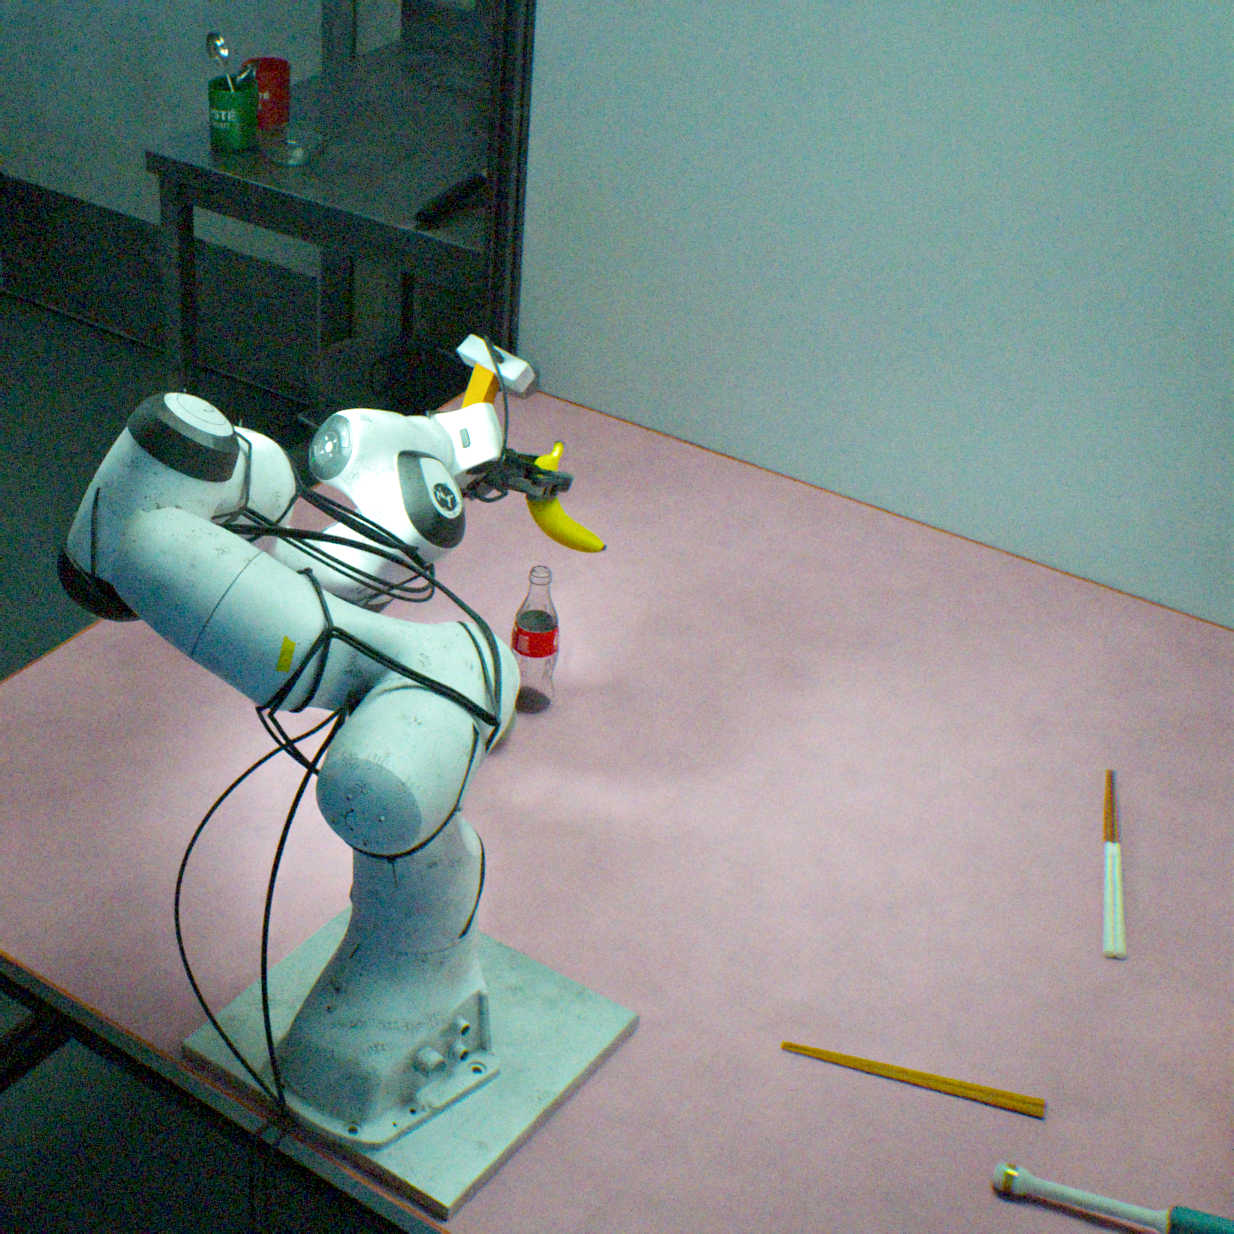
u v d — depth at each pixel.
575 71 2.828
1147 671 2.464
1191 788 2.284
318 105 3.671
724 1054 1.979
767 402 2.835
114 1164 2.834
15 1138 2.878
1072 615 2.564
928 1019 2.009
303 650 1.799
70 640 2.584
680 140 2.764
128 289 4.808
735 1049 1.984
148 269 4.738
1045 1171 1.852
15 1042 2.733
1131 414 2.507
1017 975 2.055
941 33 2.476
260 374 4.635
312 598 1.822
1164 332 2.442
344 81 3.767
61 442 4.497
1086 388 2.531
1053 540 2.638
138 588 1.839
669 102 2.752
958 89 2.489
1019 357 2.572
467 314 4.177
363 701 1.809
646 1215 1.825
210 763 2.372
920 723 2.394
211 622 1.813
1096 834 2.225
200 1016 2.042
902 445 2.726
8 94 4.817
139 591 1.839
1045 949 2.083
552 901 2.164
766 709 2.425
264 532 1.973
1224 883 2.156
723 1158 1.875
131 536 1.847
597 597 2.628
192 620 1.820
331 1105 1.900
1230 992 2.027
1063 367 2.540
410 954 1.881
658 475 2.872
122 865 2.231
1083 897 2.145
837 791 2.298
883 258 2.639
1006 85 2.449
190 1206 2.771
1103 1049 1.970
